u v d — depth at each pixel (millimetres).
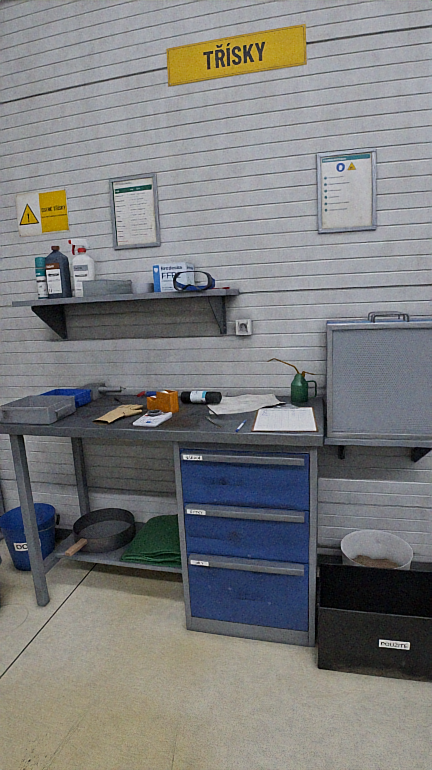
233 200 1851
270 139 1765
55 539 2452
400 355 1542
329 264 1810
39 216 2082
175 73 1797
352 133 1688
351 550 1934
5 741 1263
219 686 1451
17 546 2108
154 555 1843
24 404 1857
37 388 2285
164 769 1175
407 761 1154
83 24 1846
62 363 2219
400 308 1778
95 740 1268
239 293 1933
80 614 1834
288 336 1913
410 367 1542
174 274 1826
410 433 1596
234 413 1699
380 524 1983
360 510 1993
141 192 1935
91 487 2332
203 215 1895
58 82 1927
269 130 1759
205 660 1566
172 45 1778
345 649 1457
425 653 1389
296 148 1748
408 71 1593
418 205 1683
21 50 1937
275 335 1926
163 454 2181
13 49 1945
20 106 1994
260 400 1885
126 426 1590
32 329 2222
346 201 1741
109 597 1940
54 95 1944
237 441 1461
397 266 1748
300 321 1887
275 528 1536
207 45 1744
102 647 1646
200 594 1671
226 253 1904
